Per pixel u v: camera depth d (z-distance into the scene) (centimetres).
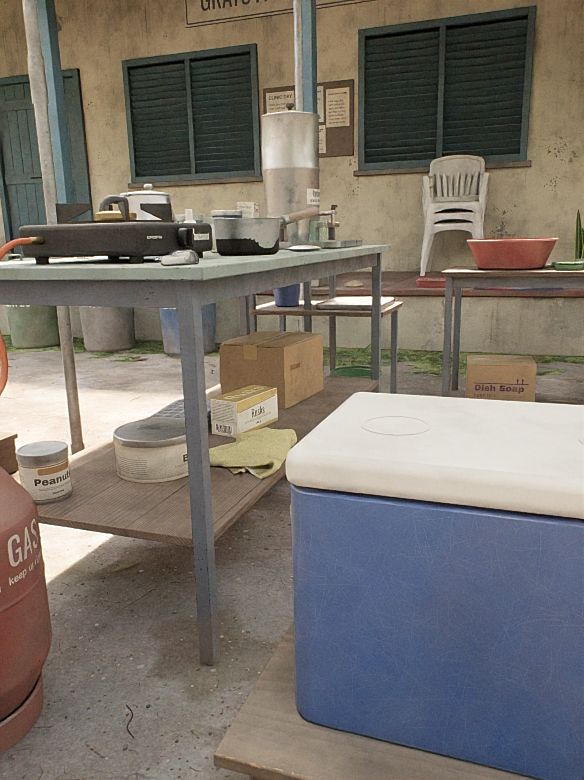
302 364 216.1
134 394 345.9
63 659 129.6
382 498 62.9
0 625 99.9
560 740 61.2
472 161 584.2
